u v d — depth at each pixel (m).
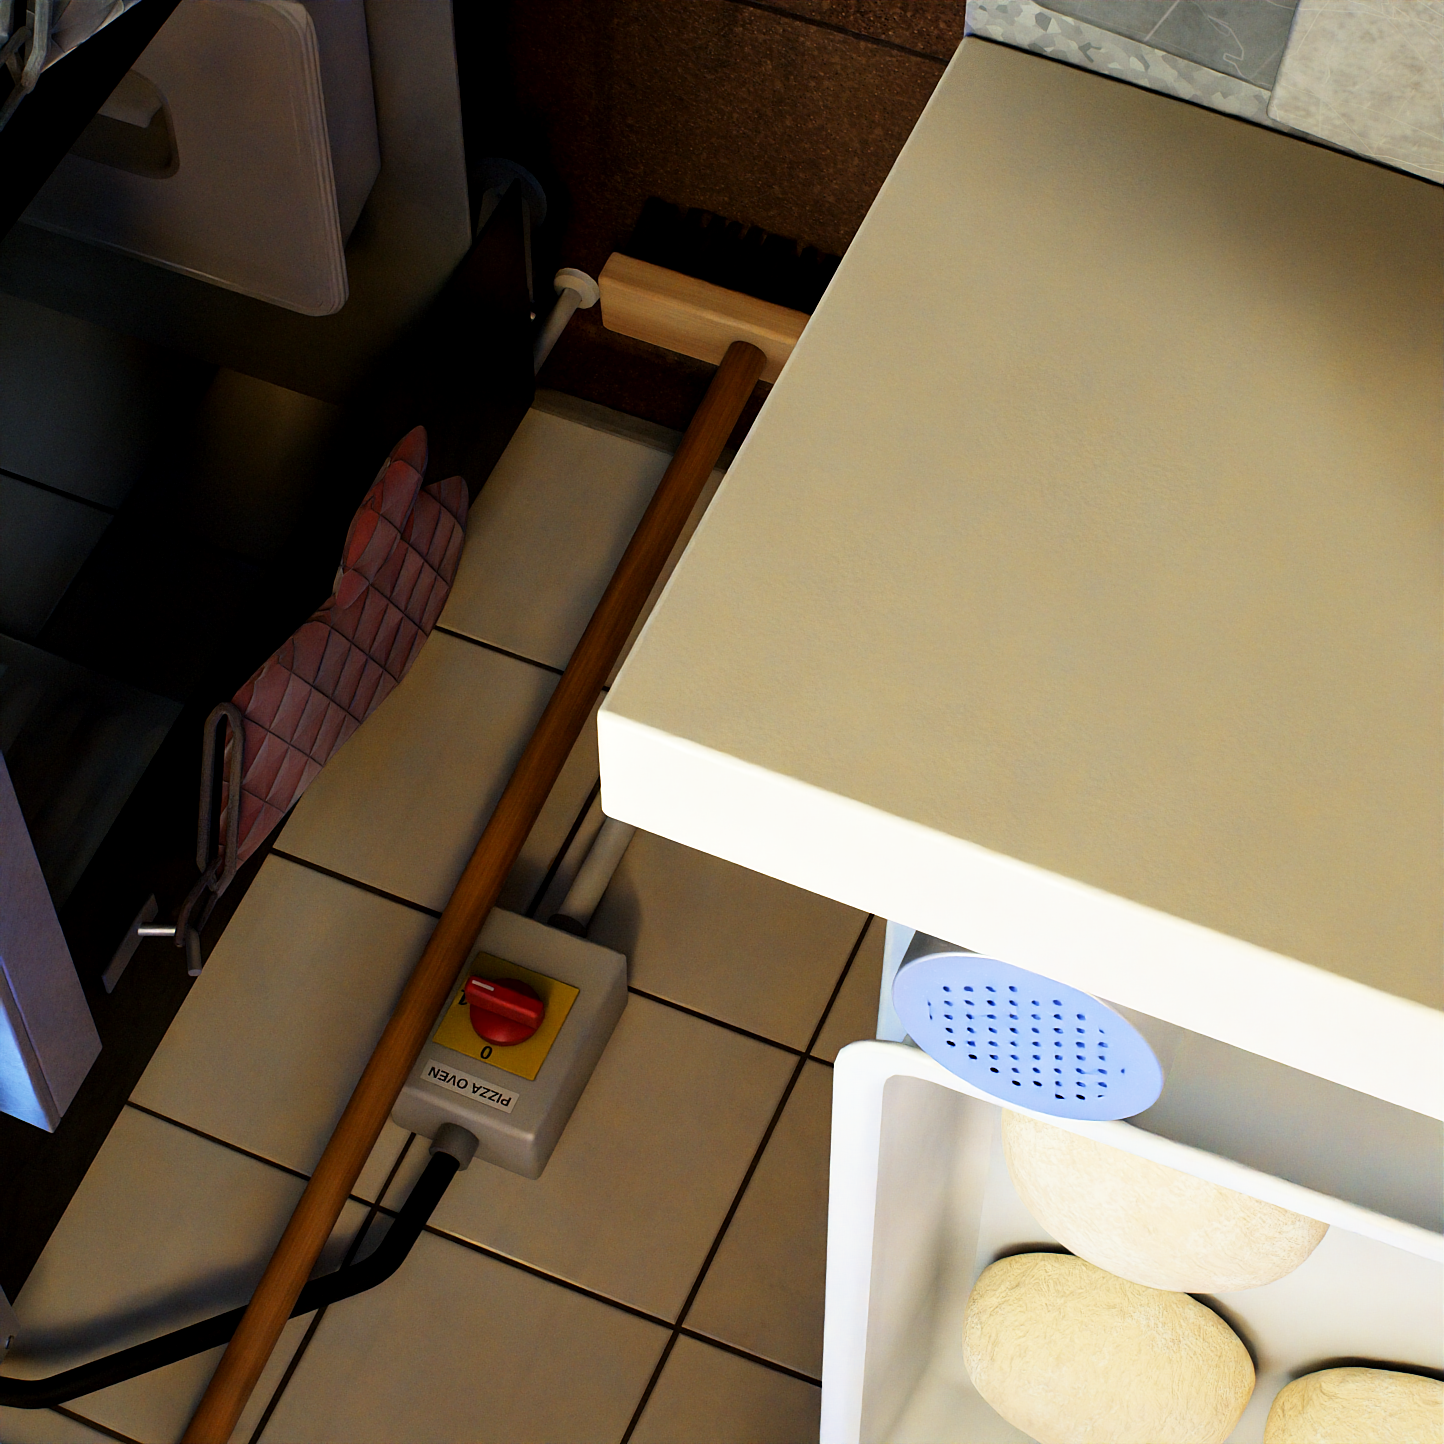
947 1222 1.122
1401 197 0.651
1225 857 0.564
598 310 2.302
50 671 2.091
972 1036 0.823
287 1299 1.829
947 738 0.577
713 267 2.141
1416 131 0.598
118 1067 1.854
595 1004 1.948
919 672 0.585
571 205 2.218
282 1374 1.878
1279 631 0.591
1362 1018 0.556
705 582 0.596
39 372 2.295
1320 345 0.629
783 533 0.602
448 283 1.948
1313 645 0.589
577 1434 1.859
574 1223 1.935
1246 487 0.609
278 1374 1.877
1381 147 0.605
